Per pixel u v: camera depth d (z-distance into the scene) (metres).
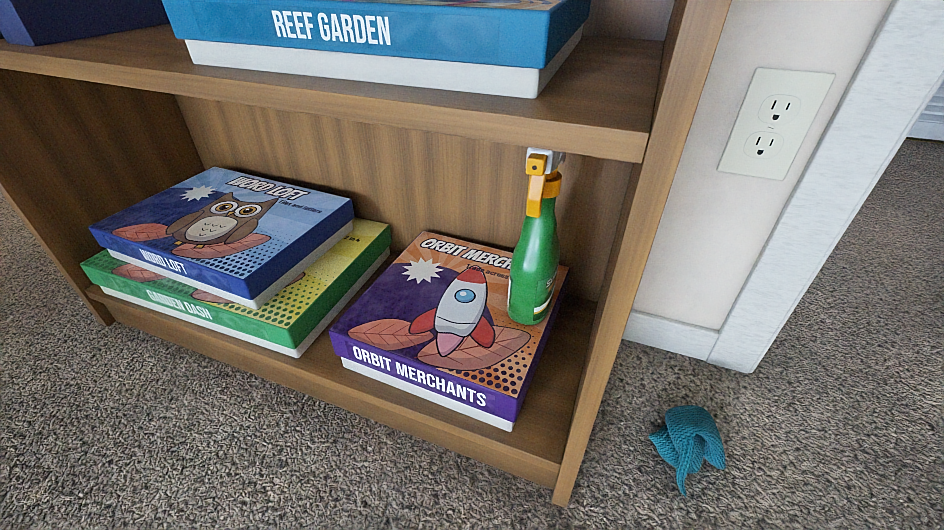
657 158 0.231
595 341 0.325
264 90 0.310
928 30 0.367
